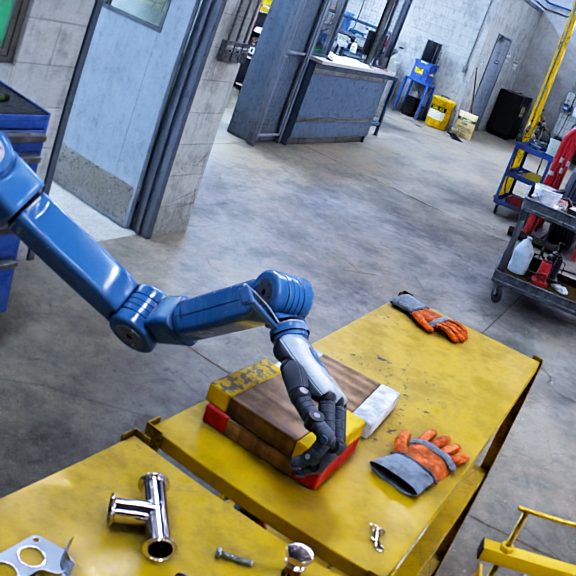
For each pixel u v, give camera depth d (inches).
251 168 253.22
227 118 314.05
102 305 53.35
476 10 548.35
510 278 209.62
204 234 178.42
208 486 90.08
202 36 156.26
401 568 61.79
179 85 157.54
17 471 76.09
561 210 208.63
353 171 308.34
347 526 43.21
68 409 92.64
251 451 47.19
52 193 162.43
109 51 162.87
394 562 41.18
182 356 120.13
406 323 80.50
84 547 32.39
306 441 46.18
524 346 185.42
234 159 255.80
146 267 147.47
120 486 38.37
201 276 154.54
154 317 52.32
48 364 100.48
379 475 50.28
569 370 179.43
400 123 497.15
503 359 80.12
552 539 105.14
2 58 108.29
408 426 58.78
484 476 84.01
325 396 40.12
